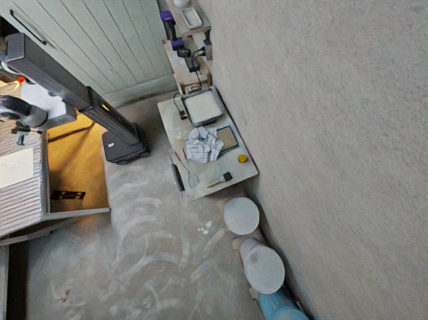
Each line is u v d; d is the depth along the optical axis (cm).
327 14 30.2
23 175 103.6
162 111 115.9
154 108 205.0
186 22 86.8
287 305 101.3
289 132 55.4
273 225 114.4
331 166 43.0
